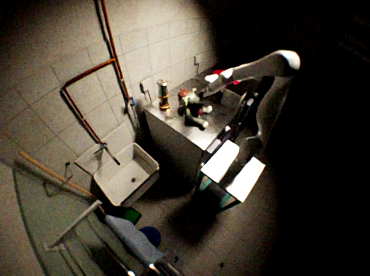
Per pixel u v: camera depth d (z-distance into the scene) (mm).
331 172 1833
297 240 1262
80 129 796
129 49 773
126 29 681
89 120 822
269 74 431
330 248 1104
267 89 2824
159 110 1079
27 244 283
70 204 875
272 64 400
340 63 1515
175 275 656
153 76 1071
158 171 1174
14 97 391
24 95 429
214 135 947
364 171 1652
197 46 1259
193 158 1058
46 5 313
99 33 580
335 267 833
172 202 1617
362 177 1633
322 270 947
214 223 1470
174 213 1535
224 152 988
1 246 176
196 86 1295
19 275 161
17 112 429
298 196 1630
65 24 426
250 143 645
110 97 867
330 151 2110
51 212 587
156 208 1561
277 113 502
